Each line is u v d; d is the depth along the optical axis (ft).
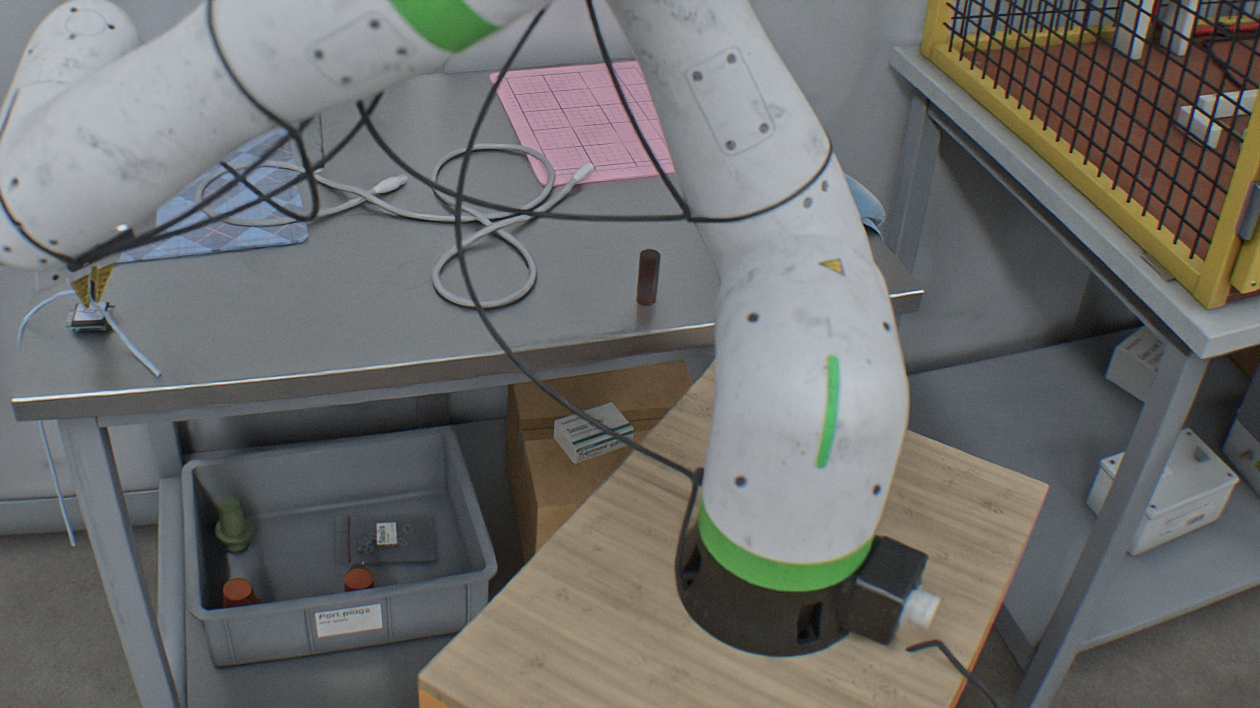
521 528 5.481
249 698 4.675
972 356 6.975
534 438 5.215
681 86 2.813
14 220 2.537
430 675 2.671
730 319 2.761
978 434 6.046
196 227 2.785
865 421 2.382
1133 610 4.861
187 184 2.543
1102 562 4.246
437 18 2.134
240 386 3.476
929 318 6.734
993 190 6.375
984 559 2.918
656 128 4.835
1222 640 5.252
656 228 4.195
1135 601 4.908
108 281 3.905
